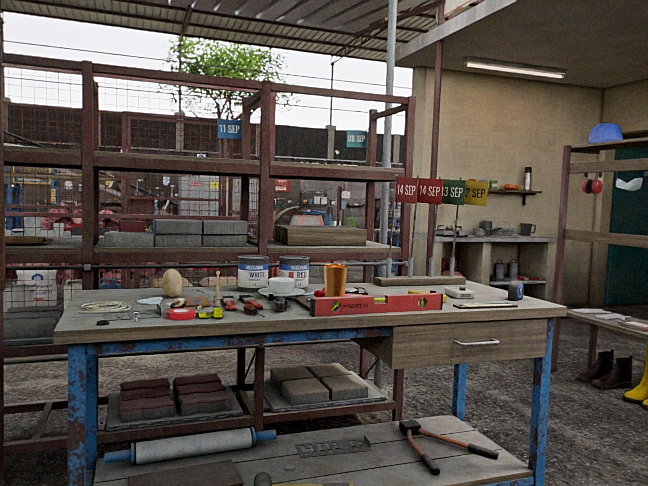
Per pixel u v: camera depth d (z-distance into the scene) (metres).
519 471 1.947
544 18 4.151
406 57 5.377
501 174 6.149
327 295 1.788
